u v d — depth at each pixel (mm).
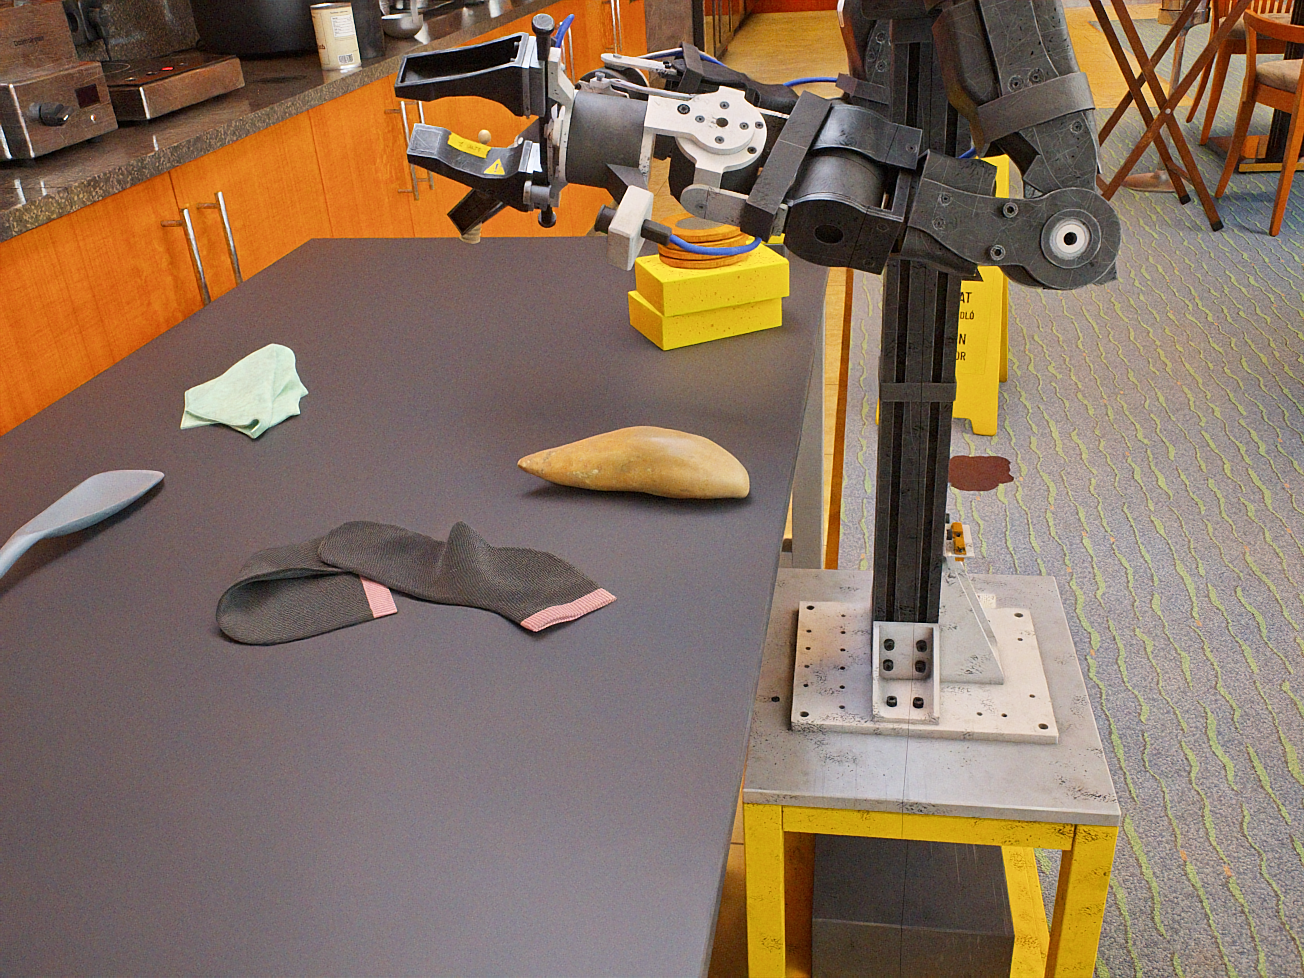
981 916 1131
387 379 1227
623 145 686
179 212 1619
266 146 1845
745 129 683
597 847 613
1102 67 6975
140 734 721
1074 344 3083
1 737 726
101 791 676
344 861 615
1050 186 665
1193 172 3816
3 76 1440
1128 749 1686
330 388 1214
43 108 1462
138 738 717
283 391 1188
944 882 1172
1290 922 1400
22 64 1472
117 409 1198
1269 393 2738
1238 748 1674
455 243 1687
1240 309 3239
